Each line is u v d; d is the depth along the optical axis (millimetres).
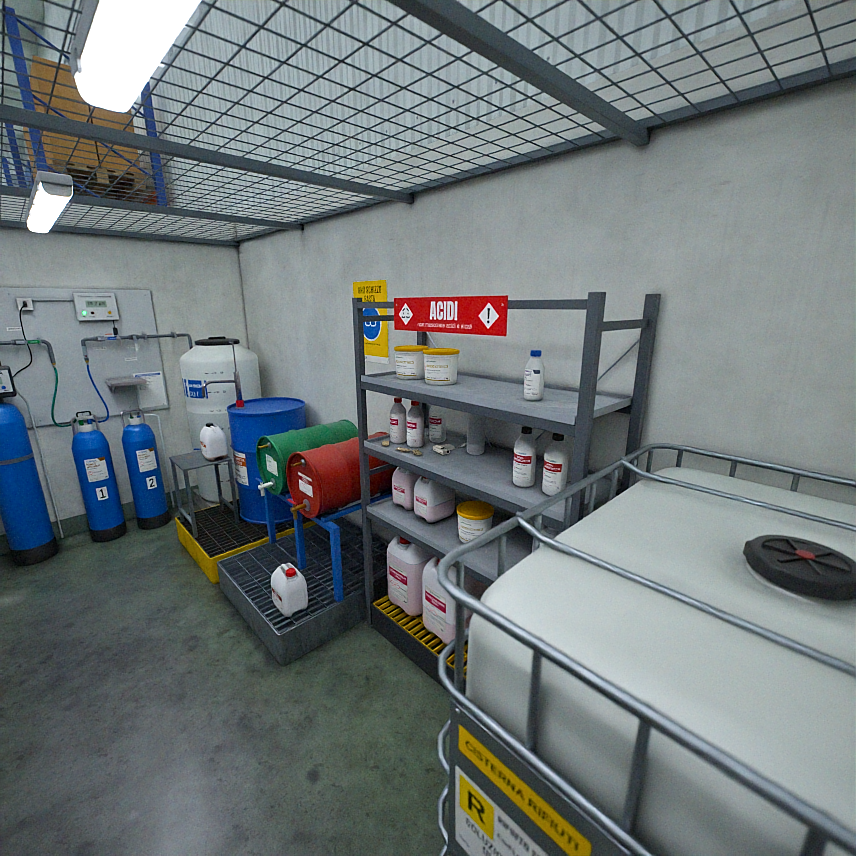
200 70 3946
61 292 3246
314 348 3373
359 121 2533
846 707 578
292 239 3310
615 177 1583
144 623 2603
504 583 866
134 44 760
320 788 1711
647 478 1384
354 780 1739
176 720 1994
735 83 1295
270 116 3227
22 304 3079
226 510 3597
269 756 1833
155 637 2493
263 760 1817
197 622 2610
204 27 3718
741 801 520
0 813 1630
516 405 1519
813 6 1153
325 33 2596
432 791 1699
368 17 2330
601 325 1273
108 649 2407
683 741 508
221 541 3140
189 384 3591
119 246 3449
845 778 500
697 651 674
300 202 3134
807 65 1181
